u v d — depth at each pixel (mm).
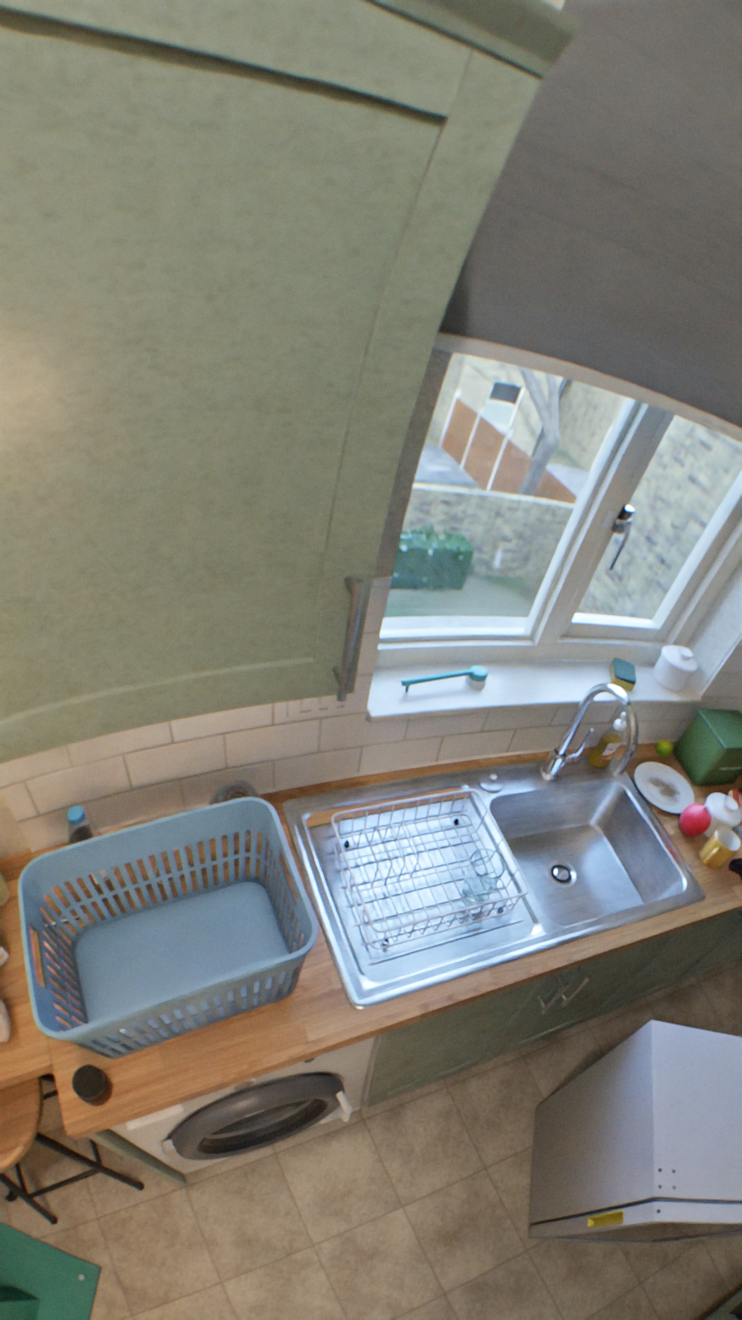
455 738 1342
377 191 189
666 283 507
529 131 247
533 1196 1860
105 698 500
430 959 1155
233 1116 1099
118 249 141
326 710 1054
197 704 586
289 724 1045
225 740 988
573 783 1532
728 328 604
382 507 490
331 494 454
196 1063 887
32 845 886
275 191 158
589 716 1509
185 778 1008
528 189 326
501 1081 2053
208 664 555
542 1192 1788
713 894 1548
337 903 1129
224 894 1031
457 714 1271
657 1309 1873
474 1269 1725
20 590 339
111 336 201
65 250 119
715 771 1694
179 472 348
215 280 206
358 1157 1749
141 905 934
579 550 1147
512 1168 1926
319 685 666
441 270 276
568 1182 1607
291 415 357
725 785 1808
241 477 388
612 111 233
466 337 519
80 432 257
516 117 152
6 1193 1178
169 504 370
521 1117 2021
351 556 526
